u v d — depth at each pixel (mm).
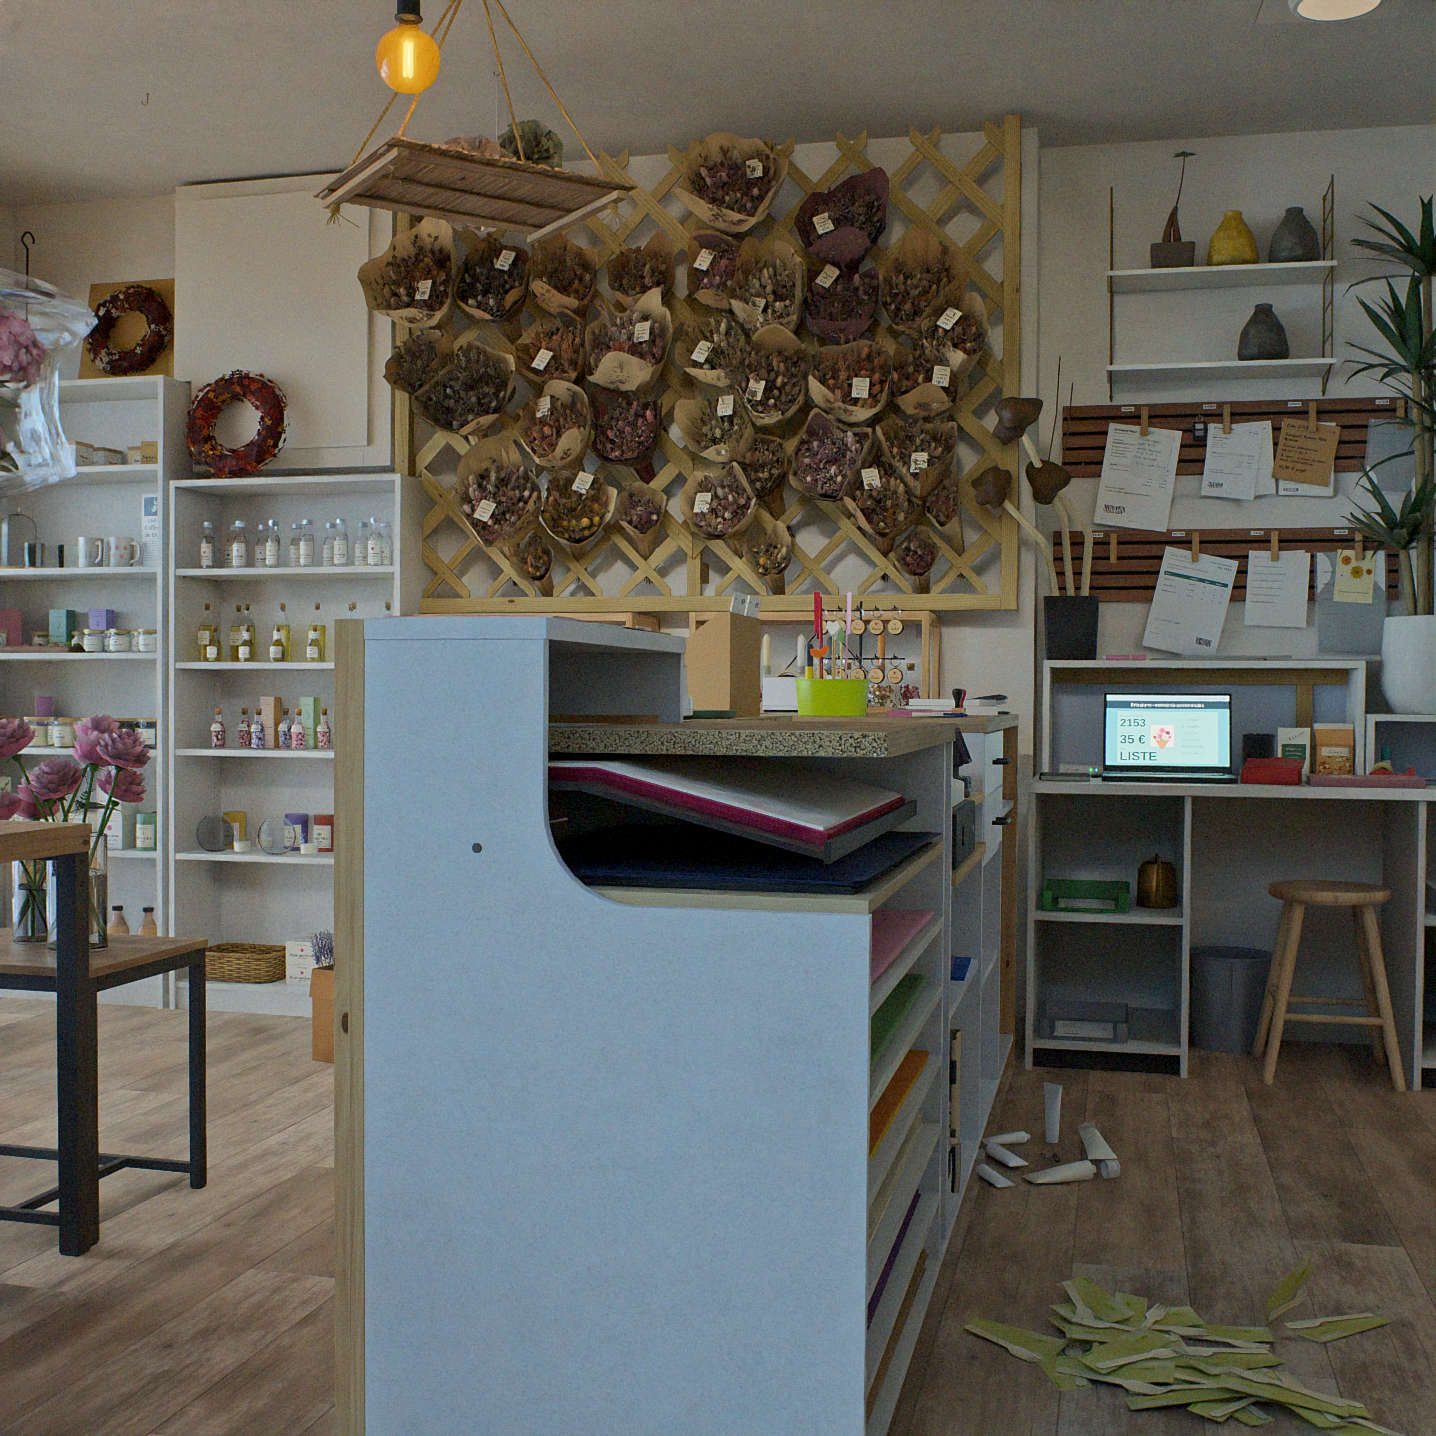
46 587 5481
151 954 3060
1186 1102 4003
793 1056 1819
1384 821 4651
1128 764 4579
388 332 5048
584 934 1874
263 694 5295
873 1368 1903
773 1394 1831
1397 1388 2324
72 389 5203
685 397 4806
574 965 1878
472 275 4844
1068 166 4846
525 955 1892
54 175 5156
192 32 4032
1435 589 4624
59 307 5461
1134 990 4834
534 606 4916
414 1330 1934
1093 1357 2369
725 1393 1844
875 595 4671
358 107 4560
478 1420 1916
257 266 5129
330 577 5138
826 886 1874
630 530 4712
